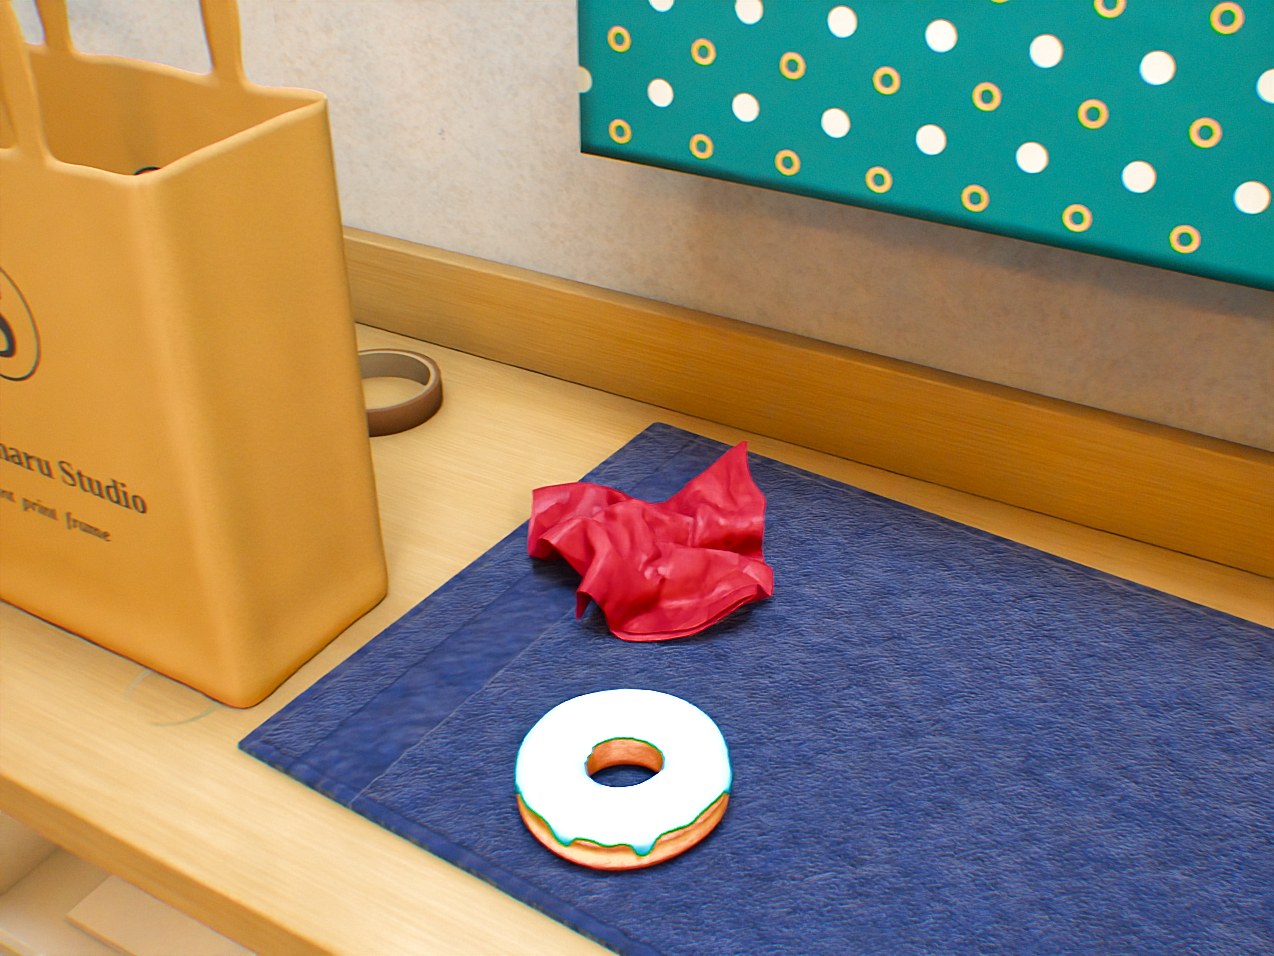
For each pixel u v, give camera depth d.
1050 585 0.799
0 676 0.751
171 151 0.733
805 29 0.638
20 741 0.709
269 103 0.681
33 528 0.749
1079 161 0.602
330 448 0.729
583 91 0.712
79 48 0.887
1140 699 0.719
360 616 0.789
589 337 0.982
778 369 0.914
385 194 1.047
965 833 0.646
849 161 0.656
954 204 0.639
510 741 0.700
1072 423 0.826
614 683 0.735
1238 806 0.656
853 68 0.635
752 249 0.909
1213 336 0.783
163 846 0.650
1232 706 0.713
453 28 0.946
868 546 0.833
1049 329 0.831
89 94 0.745
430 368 0.991
